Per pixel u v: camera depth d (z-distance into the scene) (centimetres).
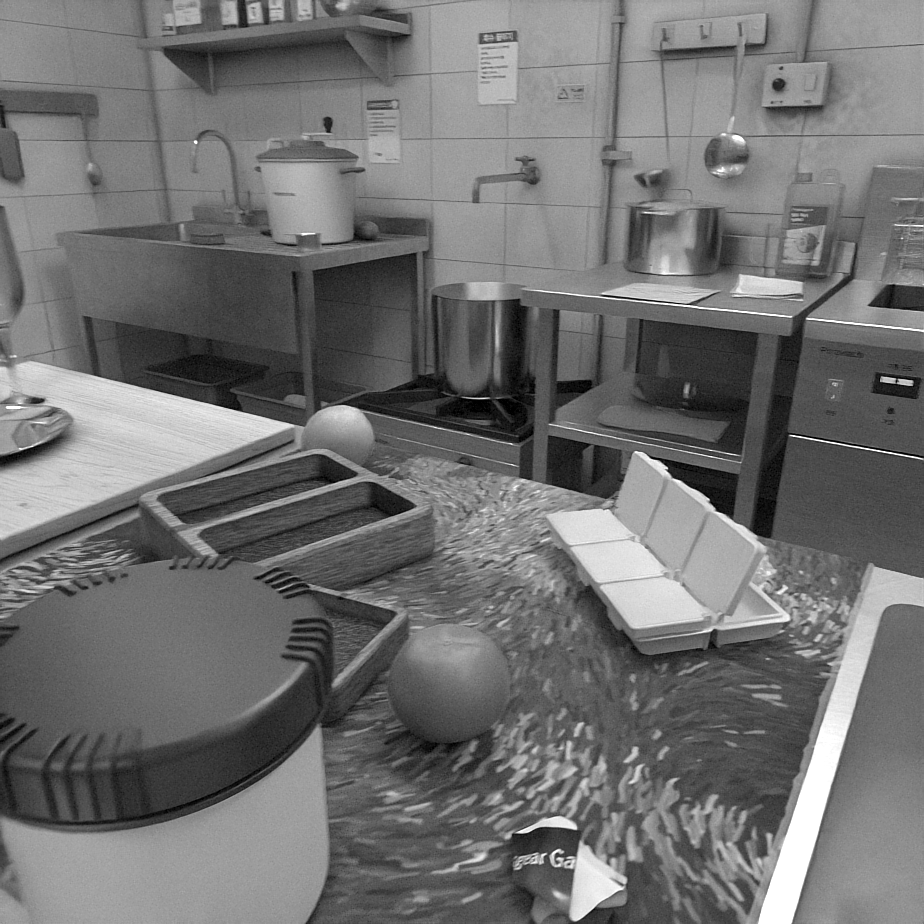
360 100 281.0
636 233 207.5
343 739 41.8
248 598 31.6
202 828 25.7
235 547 58.2
